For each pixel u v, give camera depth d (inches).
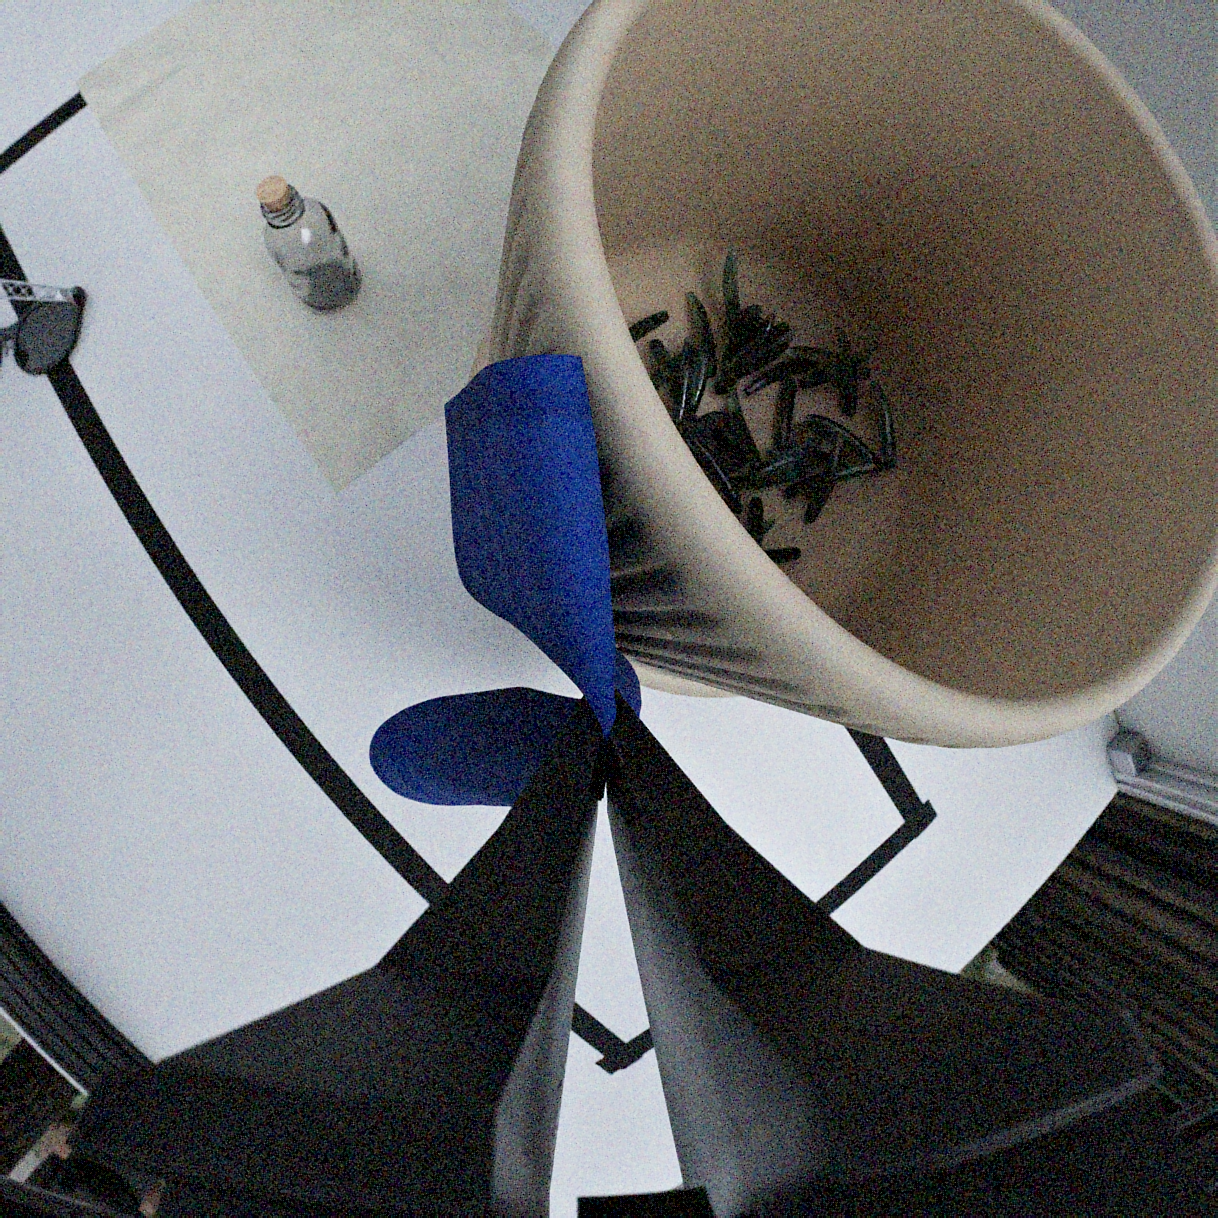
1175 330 5.28
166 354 11.03
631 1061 13.86
